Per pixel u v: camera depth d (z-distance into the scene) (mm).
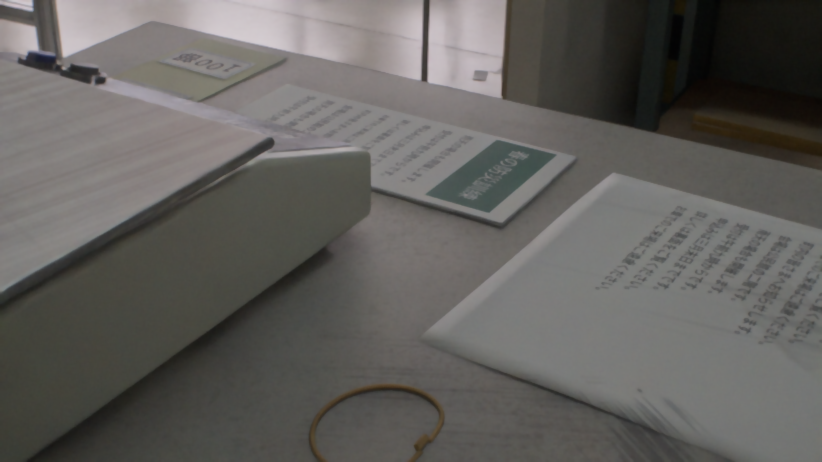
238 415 477
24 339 416
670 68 2784
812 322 546
